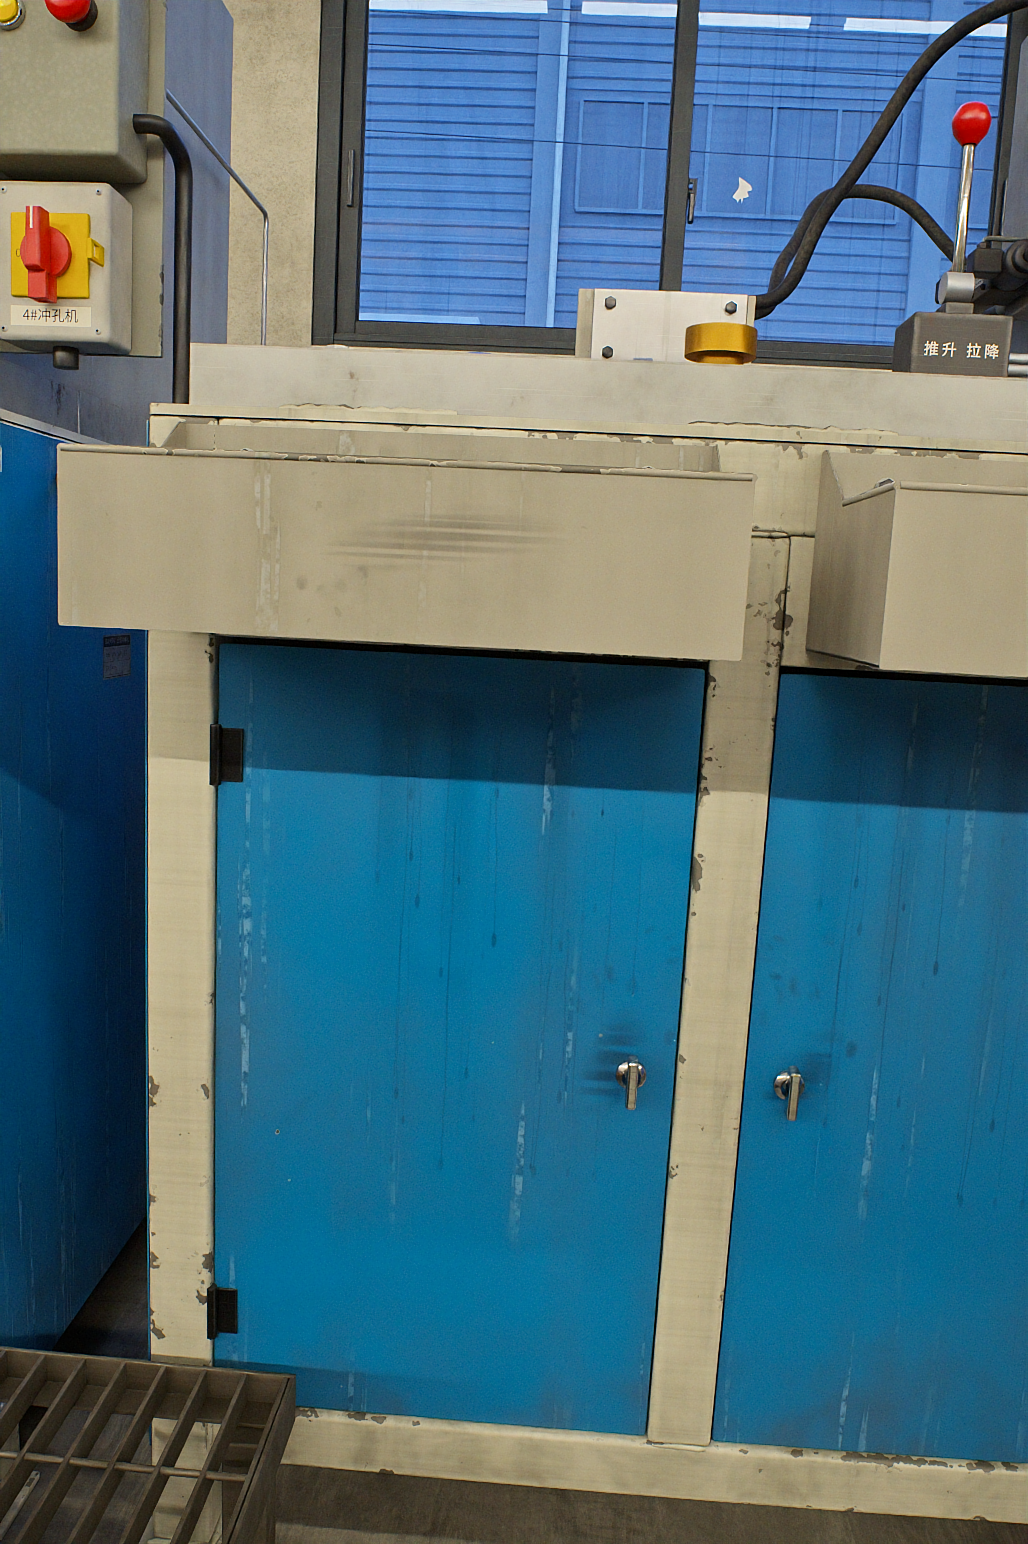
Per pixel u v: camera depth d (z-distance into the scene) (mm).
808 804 904
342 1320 996
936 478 851
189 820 926
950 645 657
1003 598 651
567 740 907
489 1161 966
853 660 723
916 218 1611
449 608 670
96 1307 1376
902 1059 932
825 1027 931
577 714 904
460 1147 966
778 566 870
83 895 1165
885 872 910
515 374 879
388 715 913
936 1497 982
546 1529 1079
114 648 1206
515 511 659
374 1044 956
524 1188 968
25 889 1038
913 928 916
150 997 952
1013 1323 961
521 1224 973
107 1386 891
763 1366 980
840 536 778
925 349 910
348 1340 999
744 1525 1095
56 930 1108
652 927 927
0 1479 1047
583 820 916
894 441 851
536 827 920
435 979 945
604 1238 971
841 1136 944
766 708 887
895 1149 944
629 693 899
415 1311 991
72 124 911
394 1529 1070
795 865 912
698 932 917
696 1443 986
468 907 933
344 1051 959
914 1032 928
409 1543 1055
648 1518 1098
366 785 923
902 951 919
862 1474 982
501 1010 945
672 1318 969
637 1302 978
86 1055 1194
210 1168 976
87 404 1166
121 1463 814
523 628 669
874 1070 934
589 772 910
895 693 888
